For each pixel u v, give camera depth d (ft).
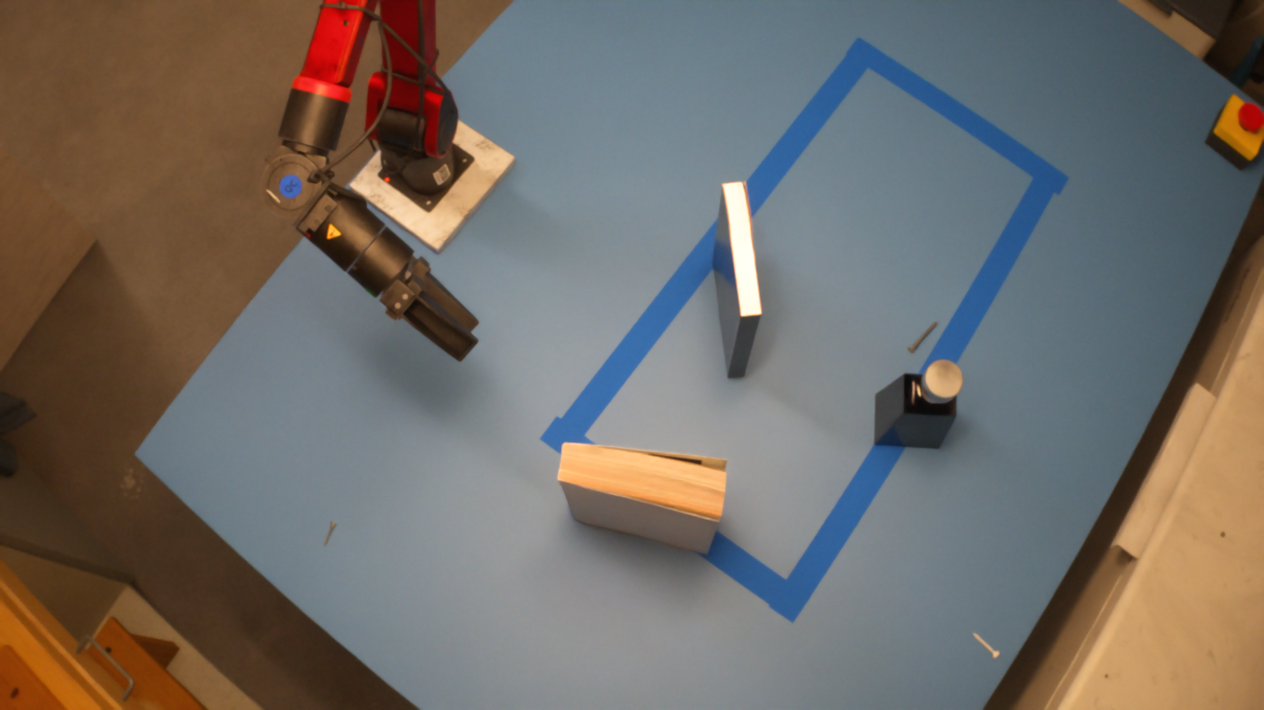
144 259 7.288
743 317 3.543
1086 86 4.565
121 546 6.705
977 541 4.002
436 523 4.038
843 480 4.075
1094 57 4.611
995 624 3.911
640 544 4.014
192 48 7.794
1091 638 3.911
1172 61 4.616
